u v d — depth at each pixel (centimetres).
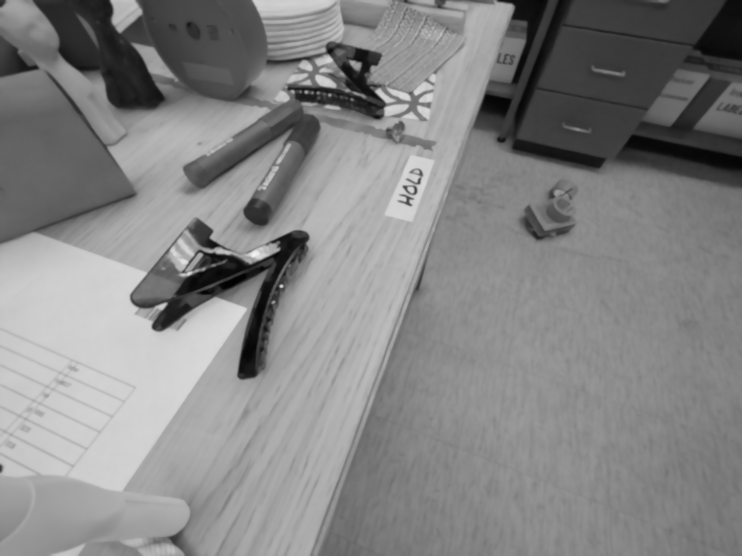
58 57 27.5
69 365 19.8
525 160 179.4
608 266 138.2
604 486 92.2
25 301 22.2
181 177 30.1
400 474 92.4
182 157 31.8
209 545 15.2
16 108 20.1
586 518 87.9
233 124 35.3
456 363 111.6
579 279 133.8
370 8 50.6
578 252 142.2
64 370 19.6
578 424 101.5
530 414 102.8
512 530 85.9
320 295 23.2
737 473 95.1
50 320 21.5
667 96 158.7
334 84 40.9
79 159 23.8
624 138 156.6
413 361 111.6
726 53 171.2
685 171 178.1
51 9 35.2
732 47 168.9
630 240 147.2
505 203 158.8
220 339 21.1
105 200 27.1
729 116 158.0
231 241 25.8
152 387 19.2
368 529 85.1
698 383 110.2
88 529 9.5
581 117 156.2
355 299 23.1
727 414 104.7
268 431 18.1
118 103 35.4
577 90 148.8
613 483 92.7
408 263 25.1
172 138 33.5
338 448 17.7
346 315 22.4
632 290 131.4
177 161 31.4
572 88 148.9
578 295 129.2
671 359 114.9
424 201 29.2
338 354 20.8
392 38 49.3
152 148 32.4
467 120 37.2
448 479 92.1
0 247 24.8
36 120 20.8
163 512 13.4
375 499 88.8
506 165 176.3
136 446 17.4
